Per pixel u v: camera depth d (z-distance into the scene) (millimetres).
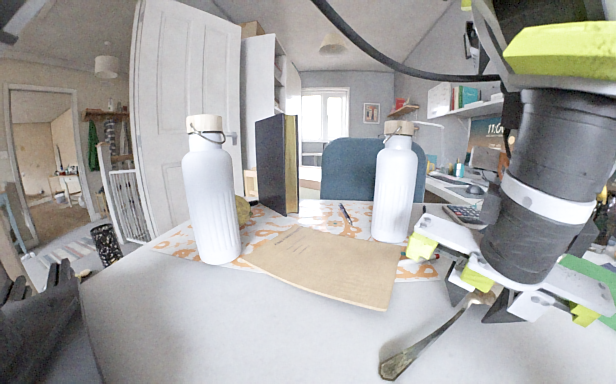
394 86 3108
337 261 248
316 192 1453
